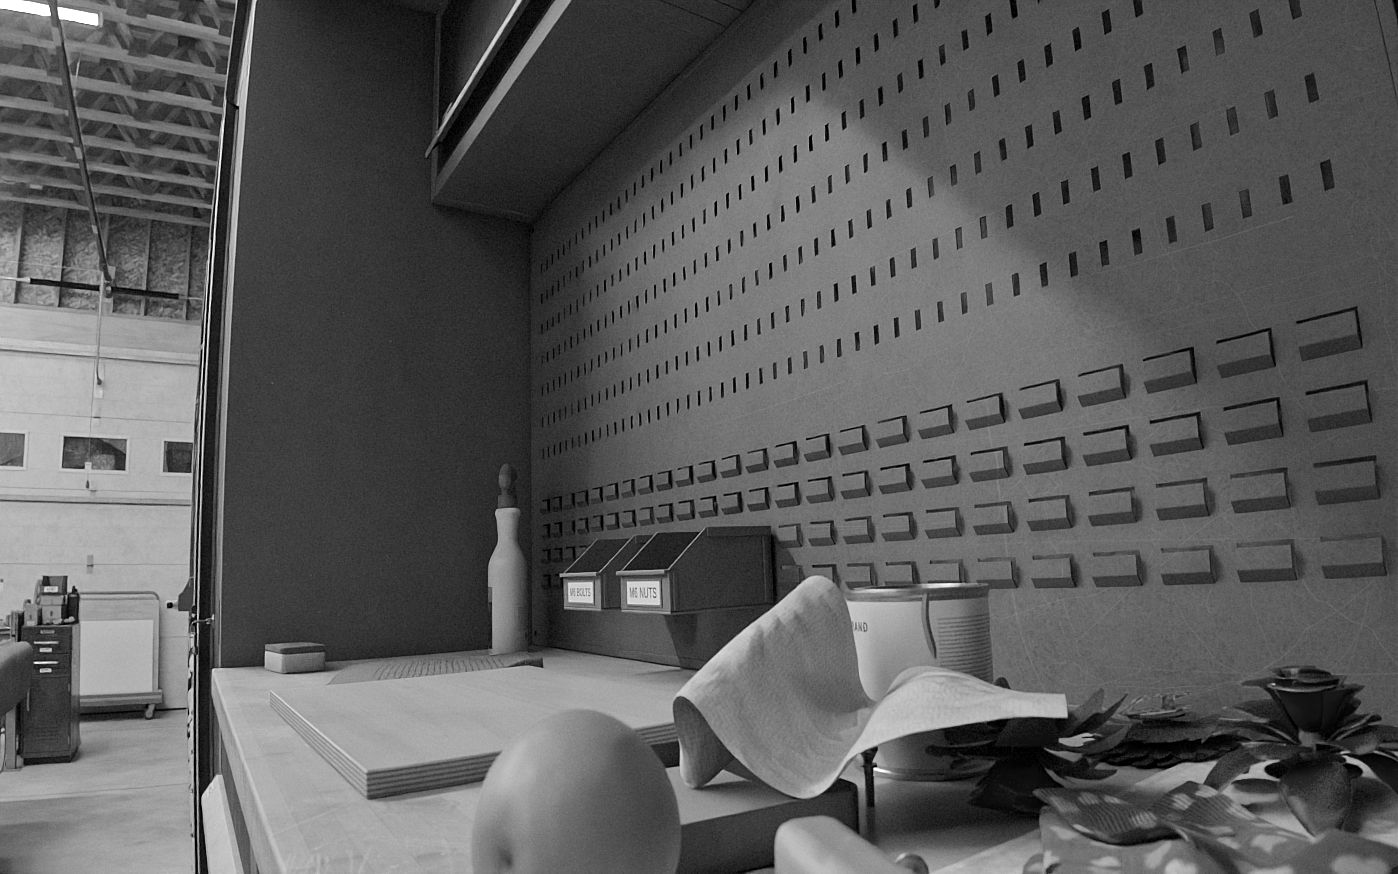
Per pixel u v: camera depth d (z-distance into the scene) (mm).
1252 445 490
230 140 1630
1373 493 426
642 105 1189
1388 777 303
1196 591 516
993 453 653
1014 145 652
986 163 676
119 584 7368
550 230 1479
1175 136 538
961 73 701
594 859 237
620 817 244
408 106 1464
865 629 496
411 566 1370
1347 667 434
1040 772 379
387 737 567
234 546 1223
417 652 1358
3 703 3118
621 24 1007
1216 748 443
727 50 1014
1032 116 638
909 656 475
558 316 1433
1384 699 416
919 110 741
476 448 1459
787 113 906
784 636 436
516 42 1117
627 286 1215
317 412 1316
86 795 4330
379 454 1363
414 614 1363
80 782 4614
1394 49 418
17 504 6951
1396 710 410
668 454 1093
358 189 1396
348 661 1276
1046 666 609
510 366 1514
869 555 772
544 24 1026
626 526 1182
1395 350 420
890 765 475
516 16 1109
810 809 356
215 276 1577
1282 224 477
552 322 1454
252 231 1290
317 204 1354
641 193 1189
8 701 3233
